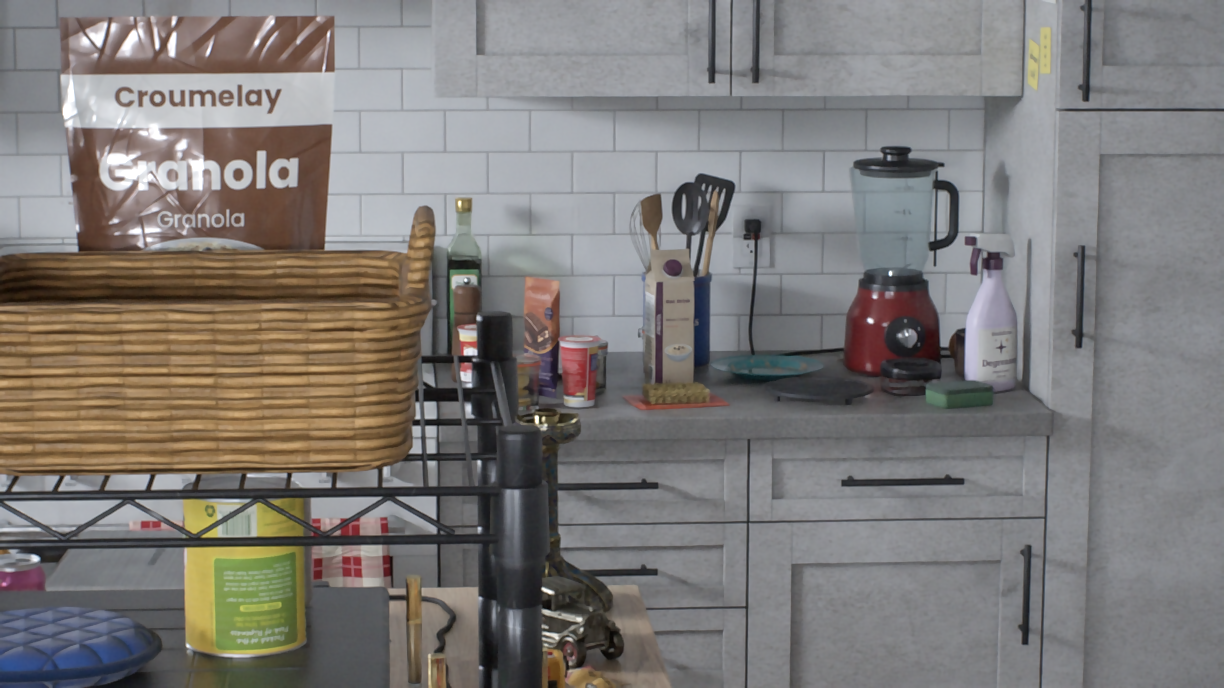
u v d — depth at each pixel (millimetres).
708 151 5315
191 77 1857
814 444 4820
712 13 4906
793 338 5386
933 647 4902
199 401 1624
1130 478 4880
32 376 1615
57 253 1811
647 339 4999
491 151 5285
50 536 4649
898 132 5336
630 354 5336
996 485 4864
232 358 1622
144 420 1628
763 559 4846
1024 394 4958
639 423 4749
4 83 5197
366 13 5226
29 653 1760
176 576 3257
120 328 1608
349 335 1620
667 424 4753
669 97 5293
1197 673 4947
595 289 5342
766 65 4972
